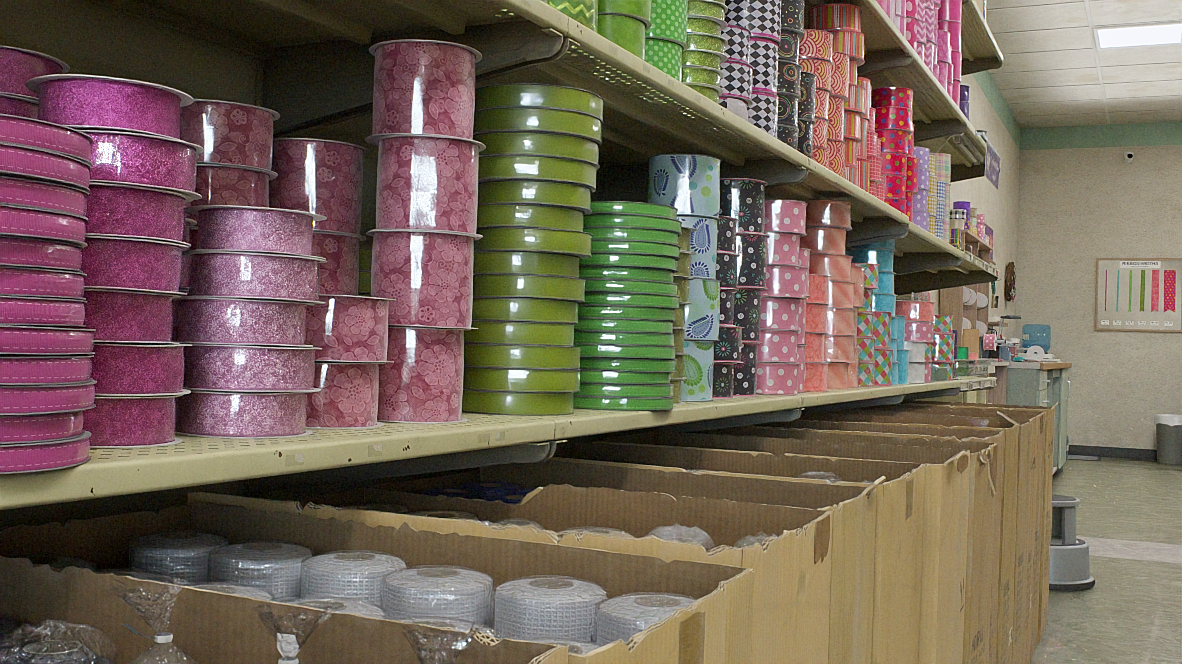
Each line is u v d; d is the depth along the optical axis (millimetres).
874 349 3133
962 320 7287
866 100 2991
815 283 2615
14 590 845
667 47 1889
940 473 1799
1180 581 4897
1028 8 7556
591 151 1493
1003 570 2676
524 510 1381
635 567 973
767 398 2190
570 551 1002
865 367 3098
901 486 1606
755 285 2231
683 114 1964
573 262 1508
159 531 1151
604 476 1685
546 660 625
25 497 733
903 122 3352
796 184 2718
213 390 1030
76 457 770
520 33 1408
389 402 1267
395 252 1263
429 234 1261
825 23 2857
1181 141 10877
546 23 1347
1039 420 3551
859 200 3000
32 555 1021
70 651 747
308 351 1056
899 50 3324
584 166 1485
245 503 1177
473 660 674
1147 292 10971
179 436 1010
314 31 1496
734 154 2319
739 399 2109
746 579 914
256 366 1014
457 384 1302
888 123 3350
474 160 1305
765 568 1001
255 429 1019
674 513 1298
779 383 2363
